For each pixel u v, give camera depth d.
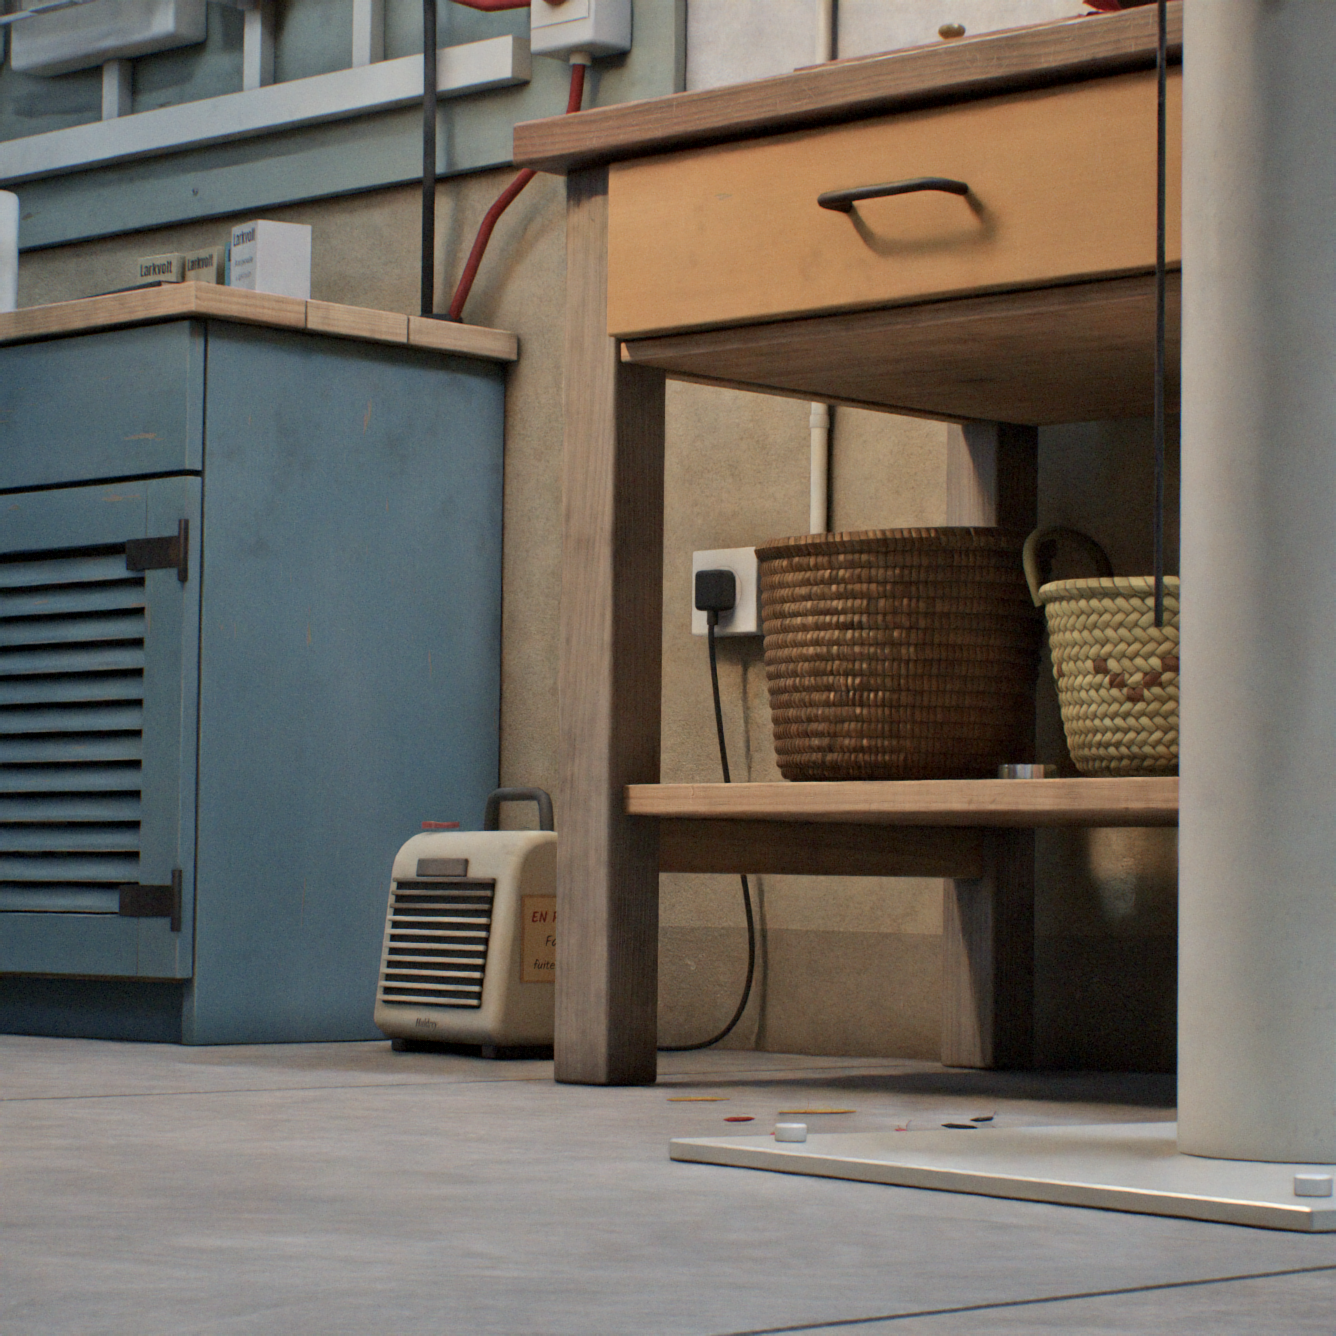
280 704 3.676
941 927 3.478
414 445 3.814
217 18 4.237
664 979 3.717
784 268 2.839
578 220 3.015
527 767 3.865
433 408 3.835
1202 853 2.063
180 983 3.649
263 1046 3.599
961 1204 1.871
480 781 3.868
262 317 3.647
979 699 2.913
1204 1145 2.052
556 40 3.772
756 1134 2.393
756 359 2.958
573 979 2.978
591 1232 1.682
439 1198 1.857
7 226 4.142
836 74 2.788
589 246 3.005
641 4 3.776
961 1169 1.941
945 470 3.501
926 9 3.544
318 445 3.721
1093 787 2.654
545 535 3.862
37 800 3.758
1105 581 2.760
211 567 3.618
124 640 4.307
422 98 3.969
